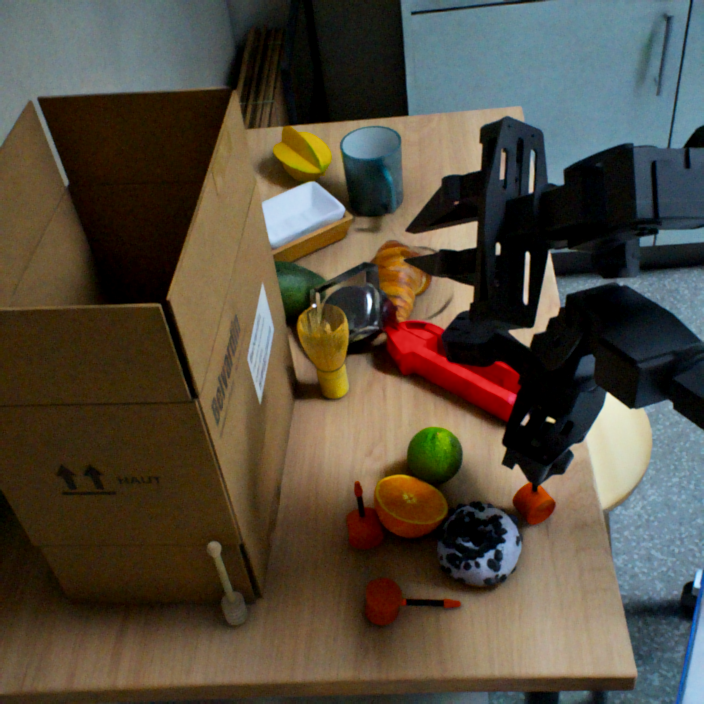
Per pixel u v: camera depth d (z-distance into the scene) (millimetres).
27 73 1173
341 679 834
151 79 1697
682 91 1898
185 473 765
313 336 1049
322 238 1250
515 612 861
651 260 2275
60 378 699
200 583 878
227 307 791
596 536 908
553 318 782
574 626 846
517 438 780
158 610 902
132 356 677
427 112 1941
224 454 771
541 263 703
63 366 690
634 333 675
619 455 1342
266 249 945
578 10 1790
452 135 1433
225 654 862
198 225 715
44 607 919
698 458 1880
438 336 1081
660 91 1856
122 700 866
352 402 1065
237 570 858
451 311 1155
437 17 1805
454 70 1877
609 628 841
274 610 888
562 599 865
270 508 938
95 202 944
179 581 878
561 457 821
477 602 872
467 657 835
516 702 1572
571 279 2295
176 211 944
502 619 857
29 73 1179
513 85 1896
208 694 856
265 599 898
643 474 1323
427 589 886
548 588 875
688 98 1908
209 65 2162
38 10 1221
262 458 908
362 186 1274
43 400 717
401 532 900
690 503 1808
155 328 656
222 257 780
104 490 789
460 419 1030
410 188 1348
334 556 923
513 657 831
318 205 1289
